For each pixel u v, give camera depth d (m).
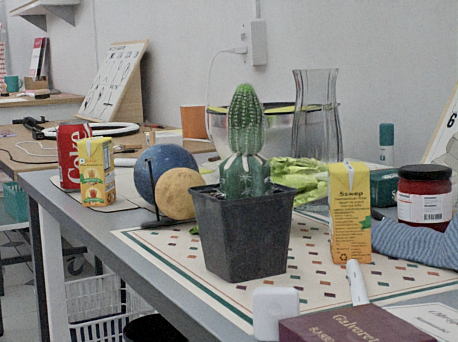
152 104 2.527
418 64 1.237
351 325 0.543
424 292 0.682
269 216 0.732
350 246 0.776
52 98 3.264
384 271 0.751
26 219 3.296
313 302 0.669
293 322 0.554
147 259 0.837
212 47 2.010
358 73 1.398
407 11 1.248
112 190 1.157
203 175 1.372
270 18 1.692
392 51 1.297
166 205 0.953
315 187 0.928
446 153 0.990
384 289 0.696
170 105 2.364
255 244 0.733
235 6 1.852
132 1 2.604
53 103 3.204
